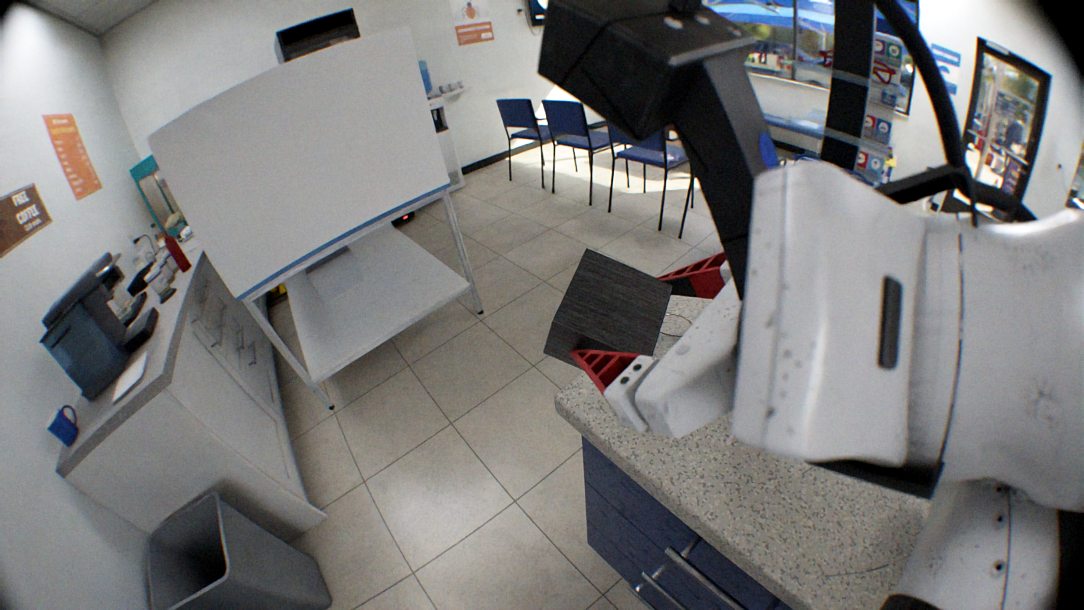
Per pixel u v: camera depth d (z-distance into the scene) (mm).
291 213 1110
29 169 413
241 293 1102
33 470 285
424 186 1410
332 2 2055
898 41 857
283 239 1132
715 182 105
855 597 176
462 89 3156
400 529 1157
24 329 394
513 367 1675
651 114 87
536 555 1043
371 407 1613
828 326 53
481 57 3210
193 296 1058
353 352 1577
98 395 591
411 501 1241
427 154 1345
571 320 219
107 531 478
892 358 54
